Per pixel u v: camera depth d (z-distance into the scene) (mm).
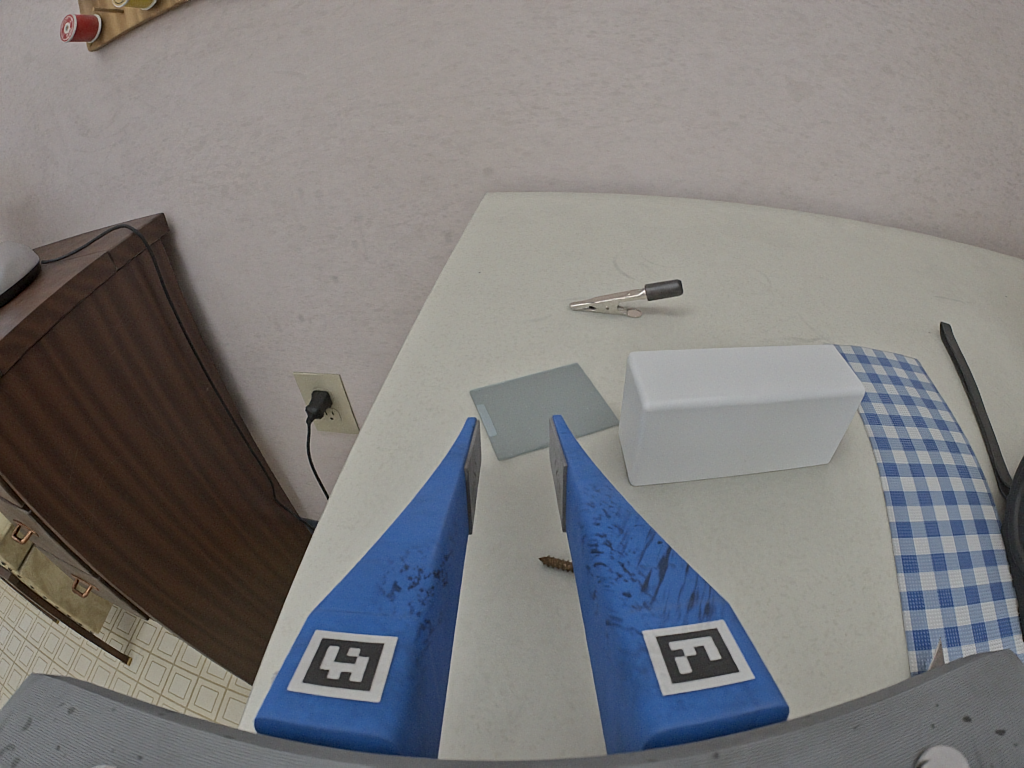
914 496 154
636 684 51
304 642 57
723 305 271
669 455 167
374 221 508
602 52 362
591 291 289
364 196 489
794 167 394
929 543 136
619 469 185
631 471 174
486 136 432
